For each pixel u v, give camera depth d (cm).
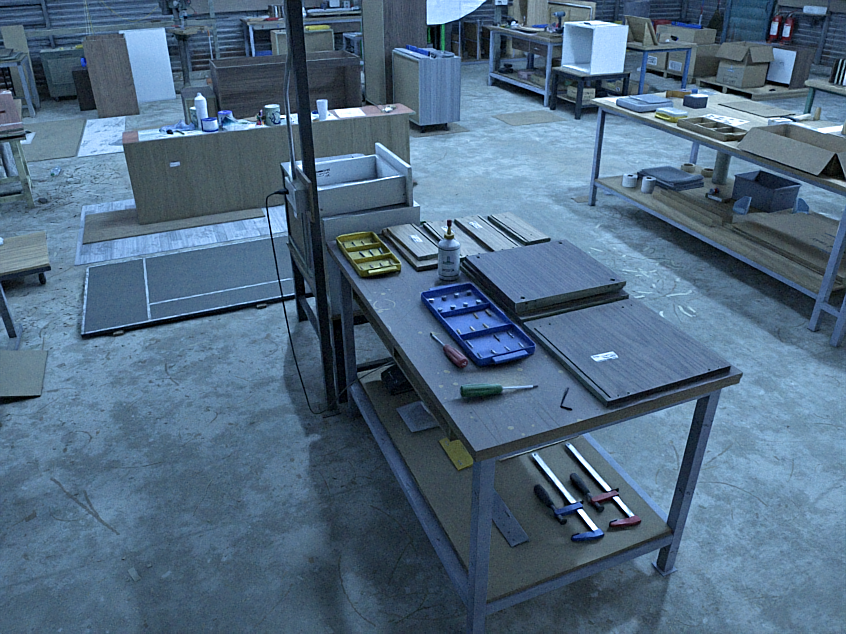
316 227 250.6
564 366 179.3
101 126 759.5
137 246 453.4
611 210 506.0
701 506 241.1
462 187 554.9
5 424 285.4
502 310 207.0
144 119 789.2
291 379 314.6
